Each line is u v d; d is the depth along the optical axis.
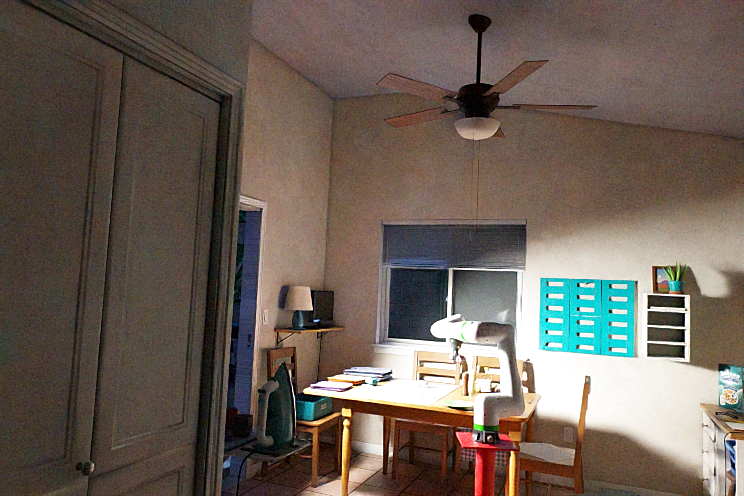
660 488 4.006
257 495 3.789
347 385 3.853
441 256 4.832
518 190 4.590
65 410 1.237
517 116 4.648
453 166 4.826
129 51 1.381
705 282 4.012
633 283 4.178
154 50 1.417
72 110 1.243
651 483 4.031
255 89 4.144
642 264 4.182
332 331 5.137
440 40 3.632
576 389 4.283
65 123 1.228
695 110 3.695
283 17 3.762
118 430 1.375
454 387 4.106
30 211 1.155
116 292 1.354
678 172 4.143
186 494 1.594
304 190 4.850
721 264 3.983
